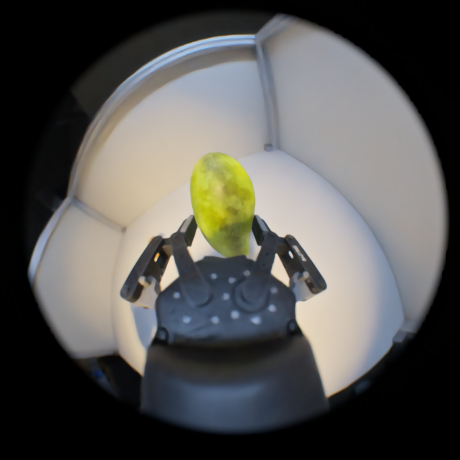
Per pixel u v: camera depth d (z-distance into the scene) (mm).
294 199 249
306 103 129
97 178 196
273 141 384
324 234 177
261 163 385
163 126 227
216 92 180
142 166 315
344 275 116
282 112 237
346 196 188
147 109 141
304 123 194
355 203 162
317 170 269
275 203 261
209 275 50
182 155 367
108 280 277
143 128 192
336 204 197
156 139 256
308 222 205
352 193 163
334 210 193
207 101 204
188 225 91
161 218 394
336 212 188
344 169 159
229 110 256
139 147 242
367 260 99
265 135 382
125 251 389
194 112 229
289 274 69
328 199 214
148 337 121
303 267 55
